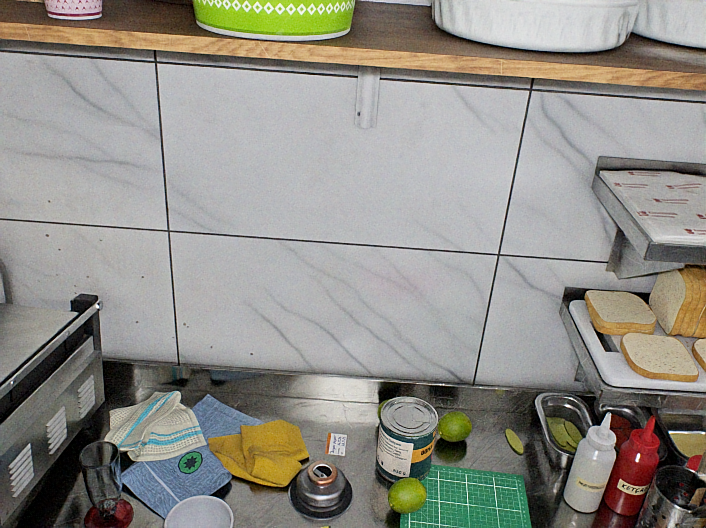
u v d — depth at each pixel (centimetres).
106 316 130.9
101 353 125.2
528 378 135.3
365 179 115.4
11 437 99.9
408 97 108.3
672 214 97.4
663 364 105.3
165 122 111.5
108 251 123.8
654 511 106.8
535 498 118.5
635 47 81.5
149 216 120.0
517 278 124.1
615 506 116.5
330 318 129.6
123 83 108.5
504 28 73.5
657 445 110.2
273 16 69.1
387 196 116.8
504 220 118.7
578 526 113.8
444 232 119.9
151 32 70.3
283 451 123.5
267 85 108.0
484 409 137.9
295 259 123.5
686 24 81.8
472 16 74.8
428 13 94.3
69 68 107.6
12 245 123.7
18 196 118.8
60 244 123.4
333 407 135.9
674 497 117.0
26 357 102.9
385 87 107.6
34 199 119.0
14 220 121.4
